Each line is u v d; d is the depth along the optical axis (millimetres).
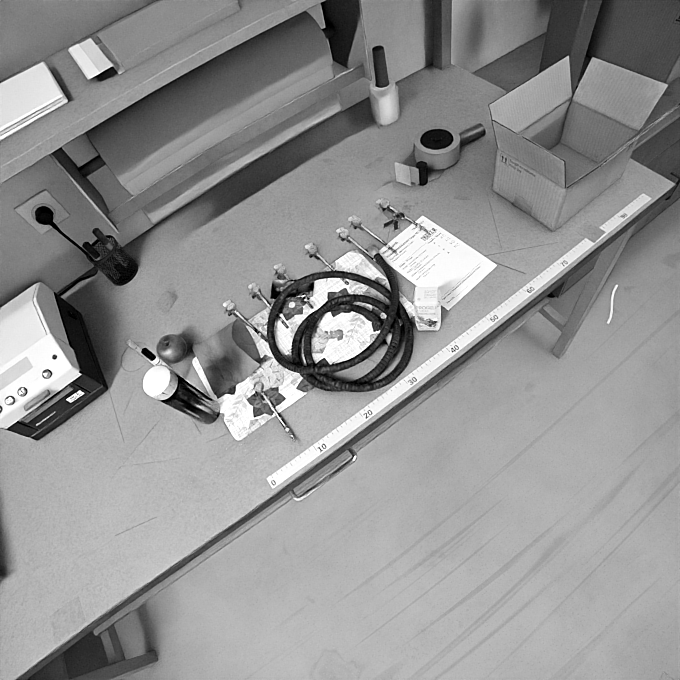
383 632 1336
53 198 902
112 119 733
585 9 960
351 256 935
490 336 804
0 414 753
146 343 928
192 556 710
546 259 849
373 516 1524
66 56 701
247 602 1449
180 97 749
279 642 1370
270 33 782
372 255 902
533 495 1456
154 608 1486
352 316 863
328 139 1149
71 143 856
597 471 1450
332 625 1371
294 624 1391
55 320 831
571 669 1195
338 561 1470
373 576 1426
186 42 631
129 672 1256
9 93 635
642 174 911
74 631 666
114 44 651
